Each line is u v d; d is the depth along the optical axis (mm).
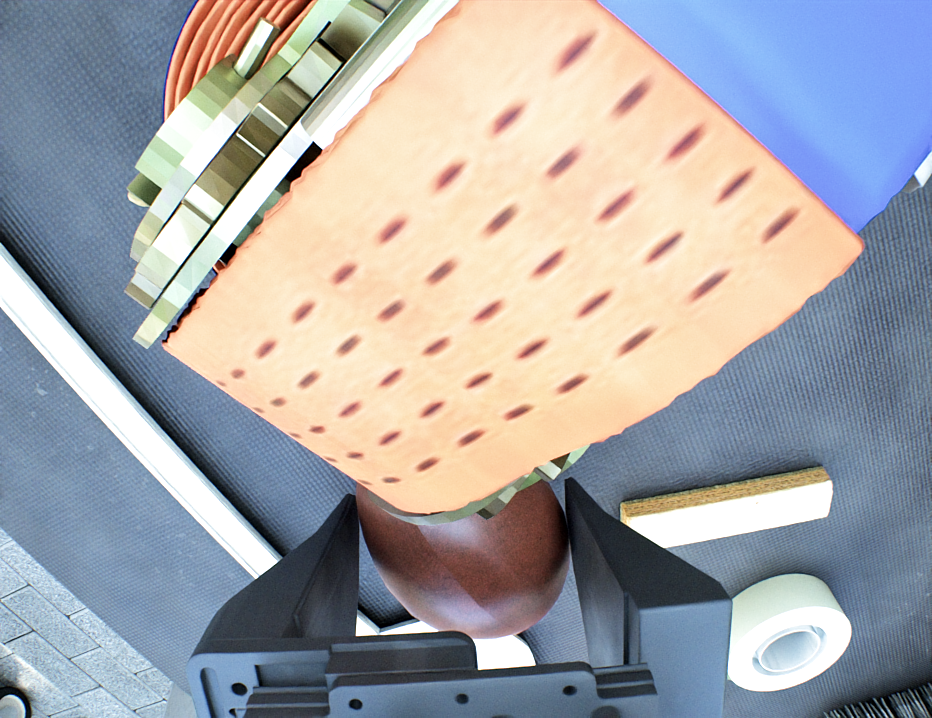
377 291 83
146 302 108
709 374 84
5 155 181
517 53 63
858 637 311
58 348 206
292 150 88
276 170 88
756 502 248
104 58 170
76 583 266
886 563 285
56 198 188
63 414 225
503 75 64
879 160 73
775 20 65
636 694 128
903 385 237
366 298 84
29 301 197
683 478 253
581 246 75
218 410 228
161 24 167
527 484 126
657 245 74
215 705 144
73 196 188
